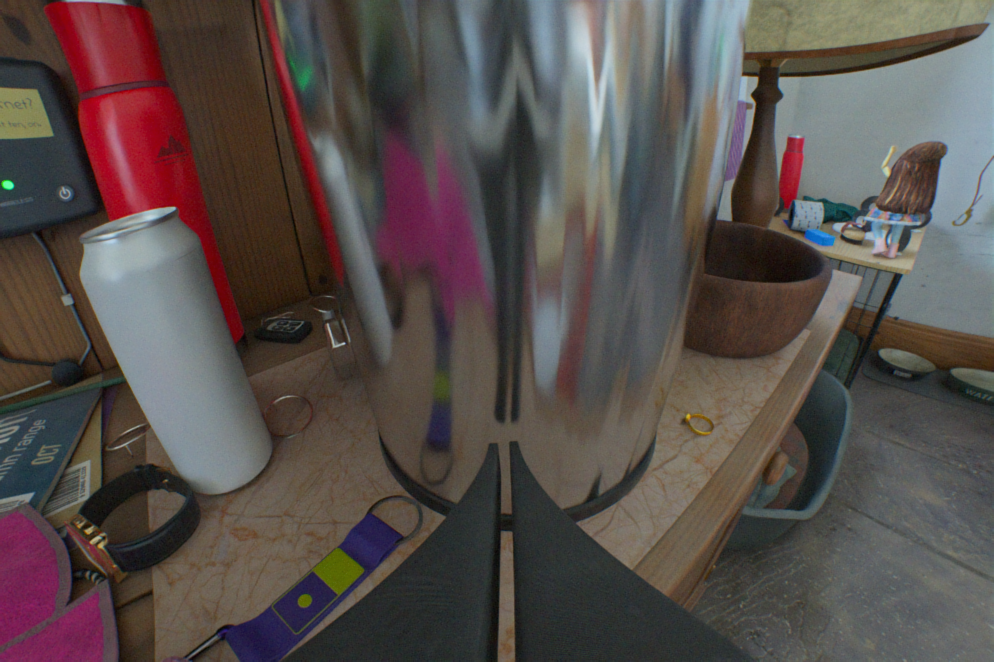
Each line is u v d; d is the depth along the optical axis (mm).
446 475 200
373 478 248
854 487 1009
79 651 150
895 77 1282
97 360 381
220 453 223
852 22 255
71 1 225
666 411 273
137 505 231
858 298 1586
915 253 1023
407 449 210
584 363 151
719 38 106
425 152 118
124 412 322
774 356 310
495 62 100
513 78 102
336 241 162
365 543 200
